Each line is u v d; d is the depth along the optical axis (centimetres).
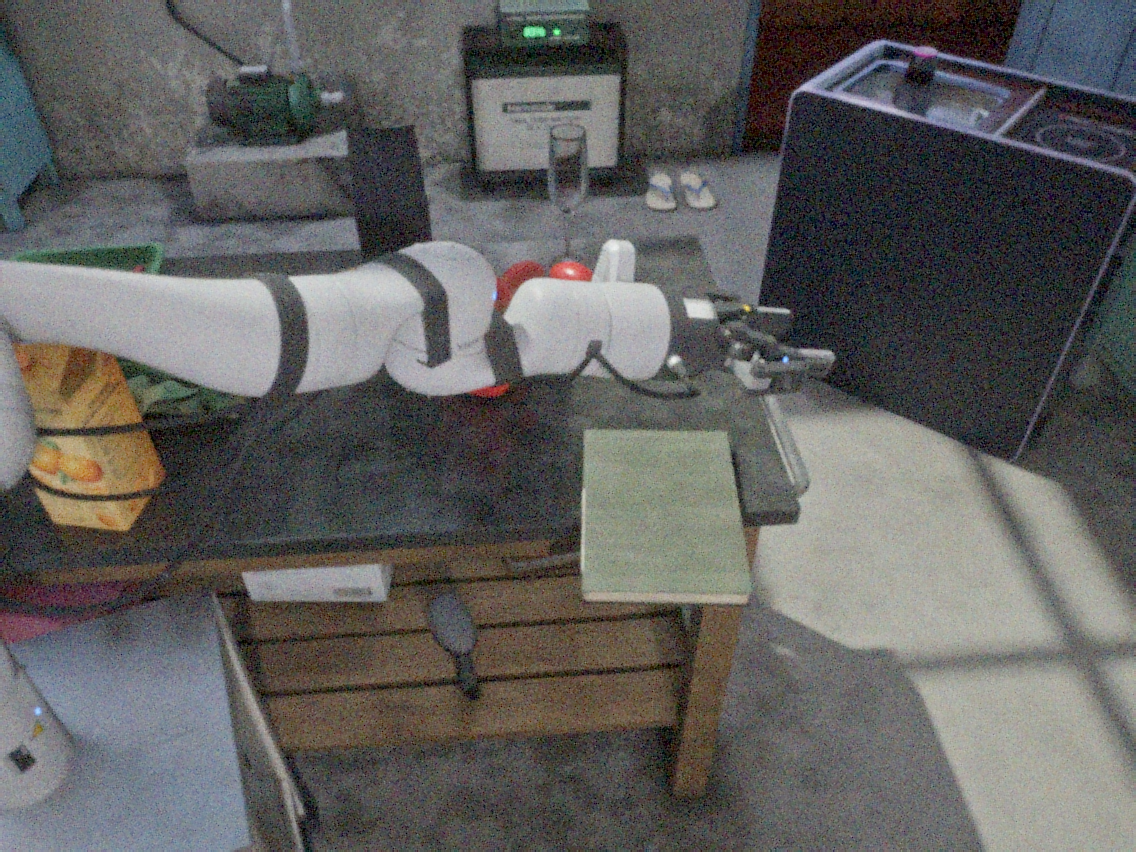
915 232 195.4
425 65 309.4
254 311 49.1
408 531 97.1
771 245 221.3
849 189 200.1
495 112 297.4
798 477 113.4
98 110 310.5
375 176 109.9
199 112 313.8
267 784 129.4
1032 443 207.0
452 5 297.1
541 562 161.4
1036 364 193.4
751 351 71.1
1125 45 267.5
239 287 49.6
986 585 183.8
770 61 414.5
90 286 44.0
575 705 141.2
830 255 212.1
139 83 305.6
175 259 140.1
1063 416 223.9
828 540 193.2
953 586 183.6
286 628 152.3
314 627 152.5
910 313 206.6
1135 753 155.6
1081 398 229.2
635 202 309.9
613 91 295.8
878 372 220.7
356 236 292.8
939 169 184.8
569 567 162.3
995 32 446.1
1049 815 147.5
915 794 150.4
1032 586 183.5
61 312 43.8
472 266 59.1
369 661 147.4
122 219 302.3
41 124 310.4
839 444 216.3
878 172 193.6
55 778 87.1
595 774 153.4
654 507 96.6
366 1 294.1
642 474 100.4
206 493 101.4
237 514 99.0
